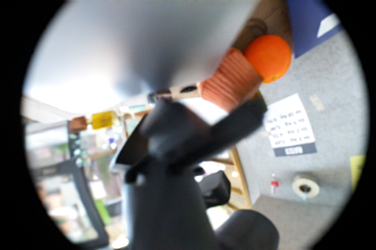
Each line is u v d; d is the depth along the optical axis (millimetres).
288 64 69
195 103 522
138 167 51
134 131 94
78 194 528
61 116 75
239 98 74
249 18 57
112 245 440
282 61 67
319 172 105
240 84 70
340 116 74
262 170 236
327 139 96
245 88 69
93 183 684
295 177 143
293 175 157
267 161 221
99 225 496
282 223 113
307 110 127
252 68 73
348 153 60
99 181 731
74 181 555
